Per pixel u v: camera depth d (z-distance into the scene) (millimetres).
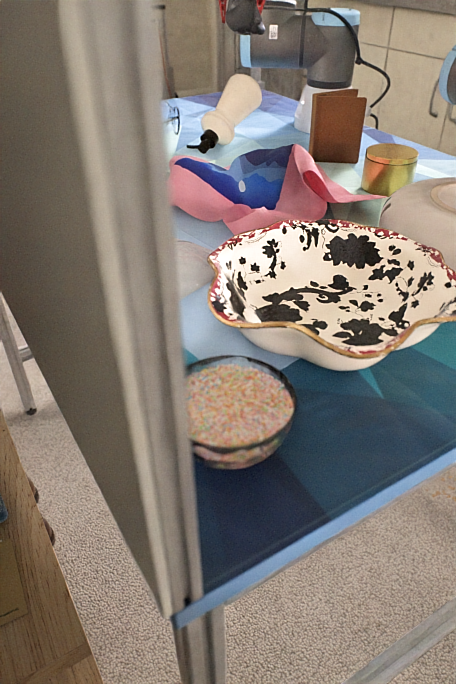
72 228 188
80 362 270
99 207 158
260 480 391
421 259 543
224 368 436
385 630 1044
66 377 339
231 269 545
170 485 254
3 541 704
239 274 558
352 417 442
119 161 154
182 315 559
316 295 571
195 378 424
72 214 182
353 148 912
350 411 447
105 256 167
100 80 140
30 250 294
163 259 180
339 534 409
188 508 264
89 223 166
